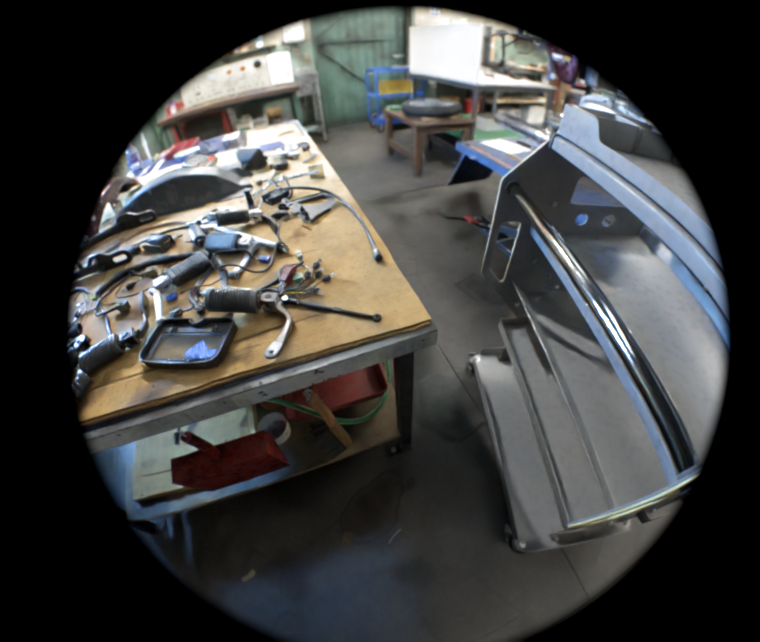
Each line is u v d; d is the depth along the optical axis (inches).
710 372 17.33
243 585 31.02
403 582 31.83
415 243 79.00
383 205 94.58
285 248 25.98
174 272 23.28
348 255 26.14
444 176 110.48
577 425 22.23
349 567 32.98
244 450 23.02
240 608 28.98
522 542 30.04
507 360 47.01
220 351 18.25
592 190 55.36
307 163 43.45
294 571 32.54
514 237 77.07
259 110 141.64
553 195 25.87
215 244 26.21
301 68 133.45
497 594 30.42
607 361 28.25
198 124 133.72
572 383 26.76
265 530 35.64
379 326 20.34
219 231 29.65
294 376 18.44
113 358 18.44
